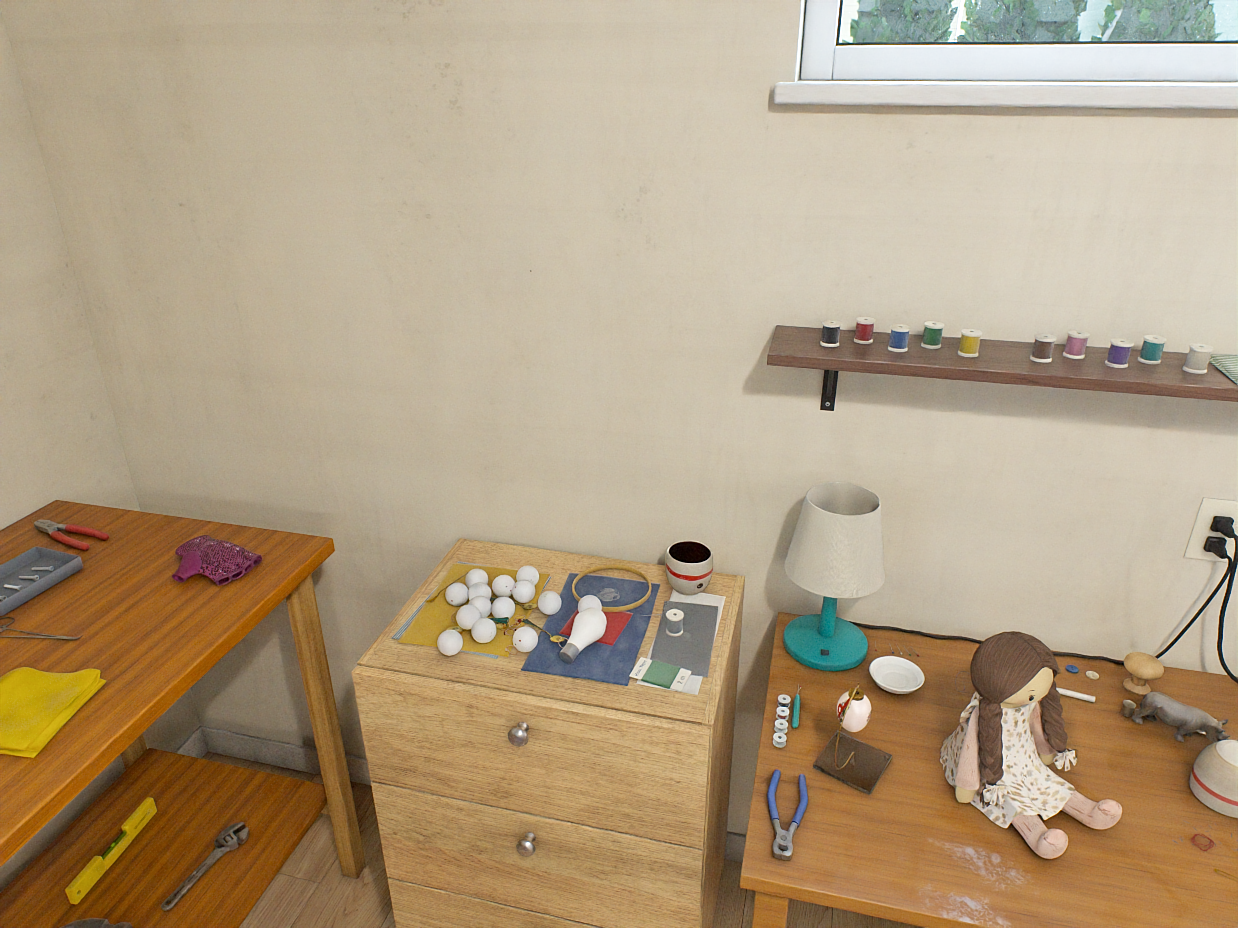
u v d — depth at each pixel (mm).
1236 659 1498
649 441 1603
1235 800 1171
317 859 2004
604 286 1497
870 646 1533
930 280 1359
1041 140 1241
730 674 1536
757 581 1673
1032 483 1456
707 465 1594
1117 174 1235
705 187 1384
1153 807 1203
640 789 1349
